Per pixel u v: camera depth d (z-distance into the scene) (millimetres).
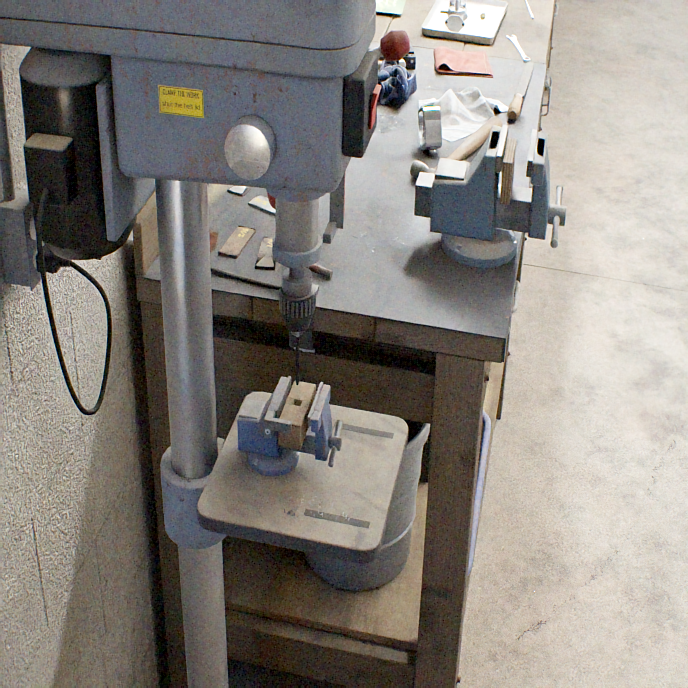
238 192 2242
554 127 4925
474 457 1973
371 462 1595
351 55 1239
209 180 1362
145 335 2037
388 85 2610
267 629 2331
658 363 3502
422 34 3000
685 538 2873
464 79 2750
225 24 1237
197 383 1540
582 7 6285
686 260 4024
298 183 1332
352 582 2377
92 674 2044
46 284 1394
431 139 2373
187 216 1427
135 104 1339
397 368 1966
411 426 2431
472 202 2012
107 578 2075
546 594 2714
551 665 2537
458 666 2282
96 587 2024
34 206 1451
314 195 1370
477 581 2746
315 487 1550
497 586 2734
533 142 1988
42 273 1384
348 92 1284
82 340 1845
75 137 1374
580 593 2717
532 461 3113
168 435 2126
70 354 1802
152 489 2279
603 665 2537
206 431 1583
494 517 2929
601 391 3379
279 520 1496
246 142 1296
